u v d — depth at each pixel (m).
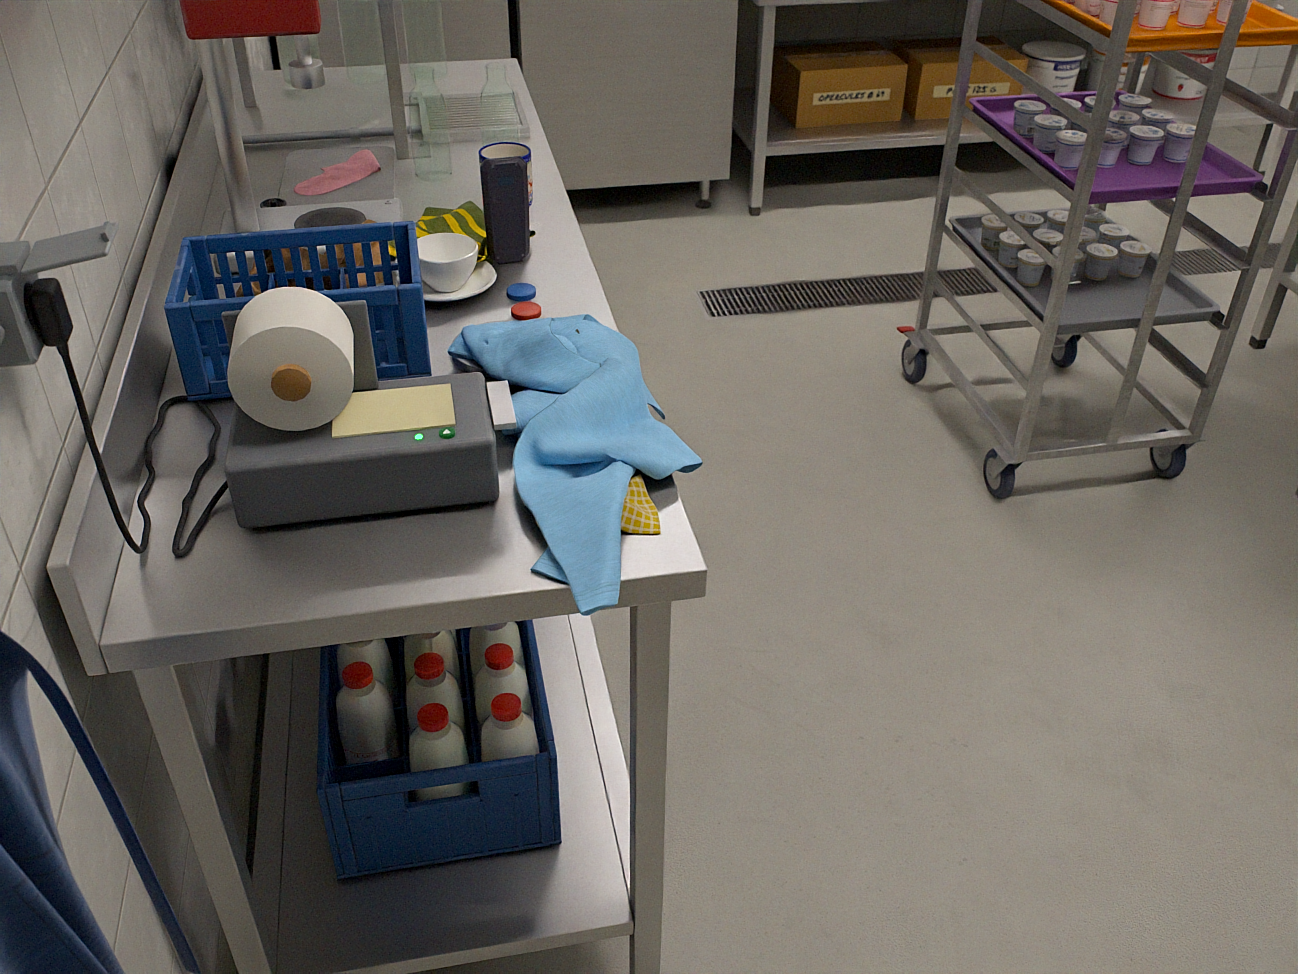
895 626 2.466
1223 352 2.626
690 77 3.829
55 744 1.092
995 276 2.742
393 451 1.233
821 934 1.884
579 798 1.787
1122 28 2.126
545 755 1.597
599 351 1.478
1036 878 1.972
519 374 1.471
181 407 1.459
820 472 2.910
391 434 1.254
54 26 1.344
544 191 2.022
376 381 1.320
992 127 2.677
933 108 4.237
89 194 1.412
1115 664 2.382
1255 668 2.376
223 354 1.532
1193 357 3.389
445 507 1.300
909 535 2.713
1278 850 2.022
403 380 1.343
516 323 1.567
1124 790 2.124
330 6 3.488
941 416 3.122
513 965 1.835
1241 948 1.871
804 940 1.875
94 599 1.127
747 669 2.360
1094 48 4.361
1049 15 2.391
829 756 2.181
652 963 1.688
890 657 2.392
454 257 1.731
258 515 1.244
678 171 4.012
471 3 3.562
